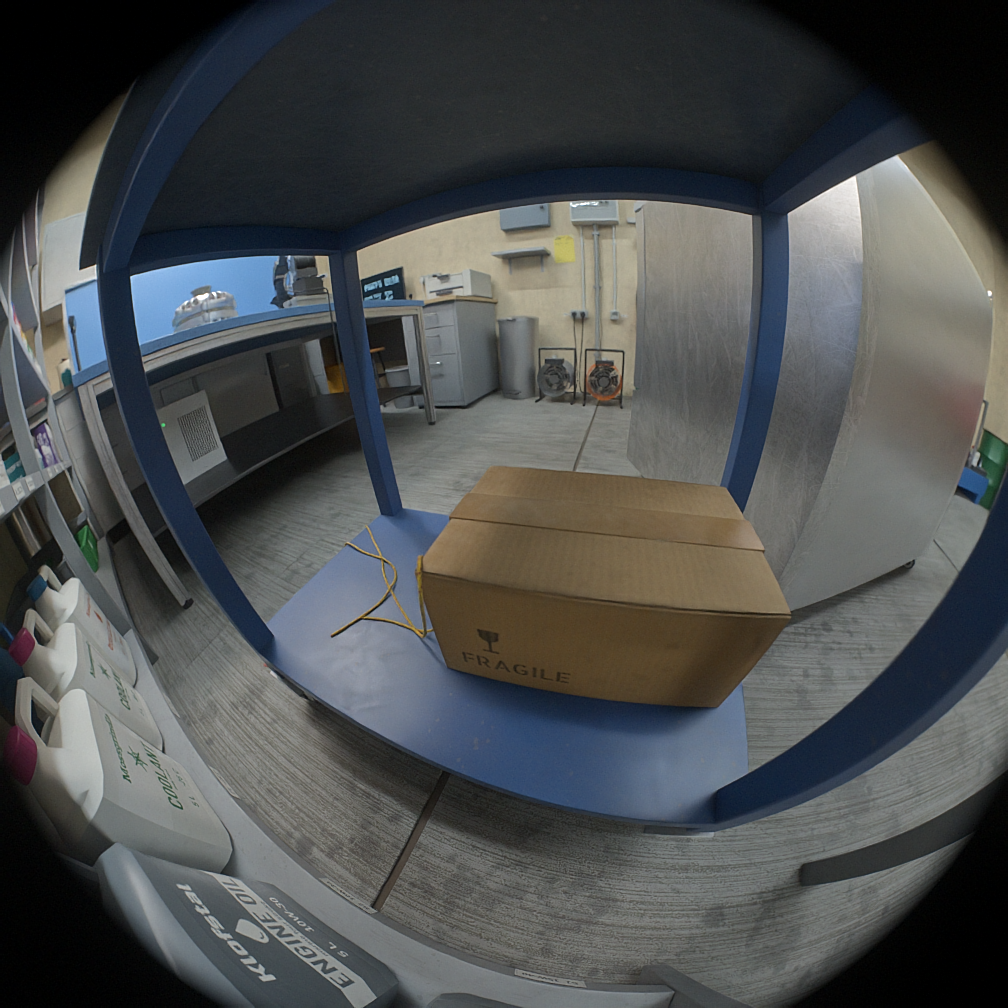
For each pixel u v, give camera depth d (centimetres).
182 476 80.2
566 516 29.3
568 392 232.1
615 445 137.4
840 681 35.7
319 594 42.3
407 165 19.5
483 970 9.1
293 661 32.1
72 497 76.7
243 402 158.7
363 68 5.5
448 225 191.9
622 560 23.8
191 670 45.8
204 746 32.6
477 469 122.8
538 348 211.3
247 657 51.8
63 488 69.3
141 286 66.3
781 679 41.1
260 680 47.6
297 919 9.1
